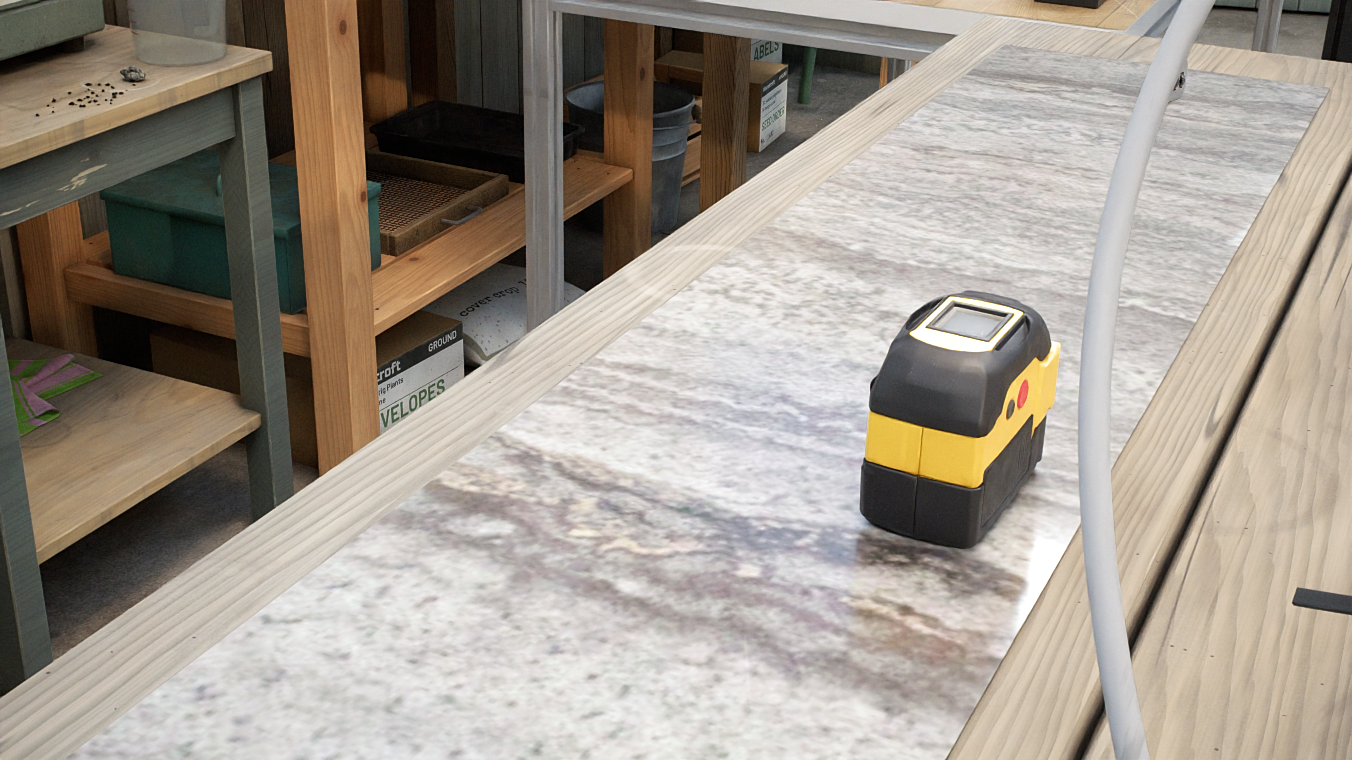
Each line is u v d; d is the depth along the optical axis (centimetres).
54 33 192.6
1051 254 85.6
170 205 229.9
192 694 51.4
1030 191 94.1
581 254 316.6
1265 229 89.9
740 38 288.1
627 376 71.9
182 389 221.8
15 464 179.0
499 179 269.3
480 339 268.4
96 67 192.9
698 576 57.9
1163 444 67.7
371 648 53.7
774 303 79.2
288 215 227.3
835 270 83.0
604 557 58.9
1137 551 60.3
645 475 64.2
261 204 206.3
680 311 78.1
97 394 219.9
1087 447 22.5
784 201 92.1
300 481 237.7
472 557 58.7
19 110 177.9
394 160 278.3
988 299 62.4
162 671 52.6
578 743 49.7
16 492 179.9
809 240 86.6
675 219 330.8
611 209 290.8
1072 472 65.2
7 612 184.1
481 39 345.1
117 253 238.0
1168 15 202.5
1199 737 50.9
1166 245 87.1
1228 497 64.0
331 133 209.7
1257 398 71.6
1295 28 483.3
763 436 67.2
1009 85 112.9
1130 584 58.4
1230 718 51.7
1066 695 52.6
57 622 205.6
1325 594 26.1
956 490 58.5
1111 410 70.0
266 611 55.5
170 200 231.4
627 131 283.8
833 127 104.2
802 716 51.1
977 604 56.8
